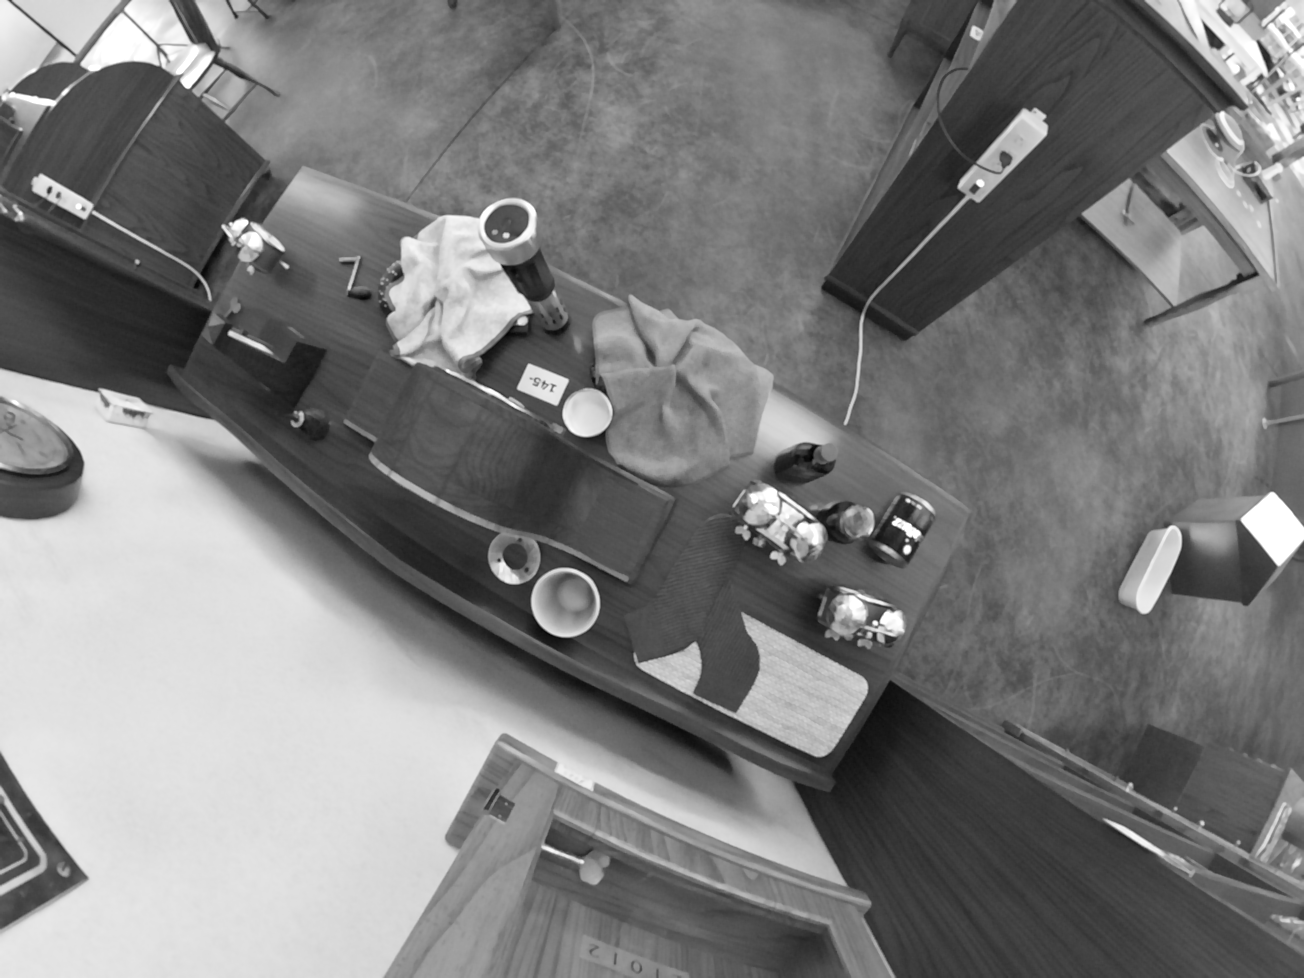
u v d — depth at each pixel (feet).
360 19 5.819
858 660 2.538
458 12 5.791
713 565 2.533
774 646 2.531
